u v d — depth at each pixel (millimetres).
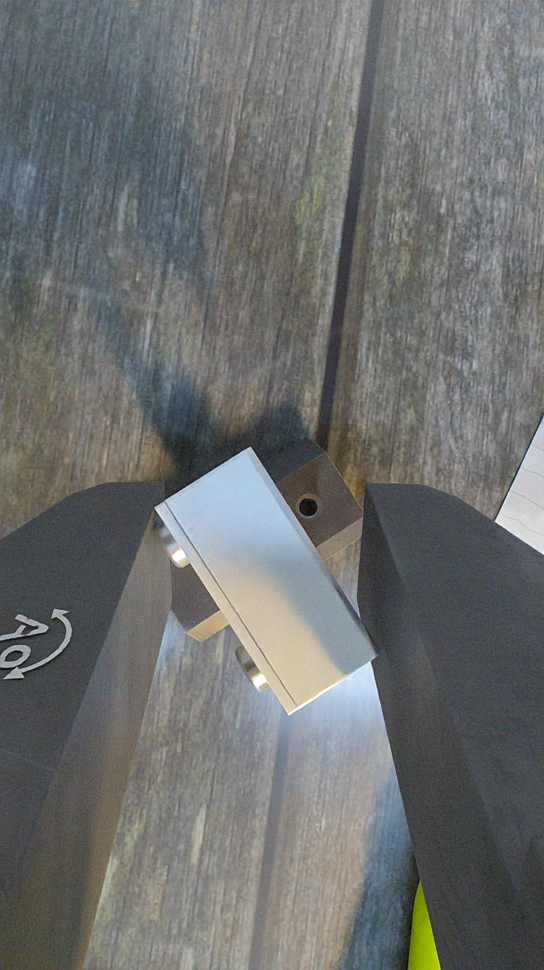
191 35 177
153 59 176
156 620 100
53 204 173
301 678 89
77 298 173
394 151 181
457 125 183
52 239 172
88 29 175
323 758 175
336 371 178
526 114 185
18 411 171
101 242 174
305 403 177
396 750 82
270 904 173
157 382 174
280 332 177
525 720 58
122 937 169
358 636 90
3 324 171
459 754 55
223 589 88
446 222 182
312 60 180
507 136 184
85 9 175
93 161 174
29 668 63
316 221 179
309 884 174
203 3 178
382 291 180
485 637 69
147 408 173
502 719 58
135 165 175
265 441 176
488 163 183
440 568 82
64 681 62
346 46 181
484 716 58
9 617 72
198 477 174
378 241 180
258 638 88
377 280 180
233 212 177
